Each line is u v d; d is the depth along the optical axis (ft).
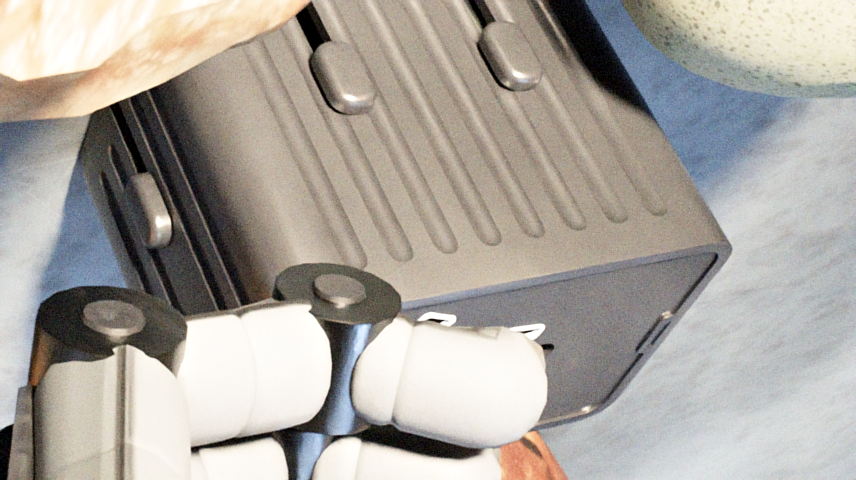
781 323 1.400
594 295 0.783
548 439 1.418
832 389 1.564
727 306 1.335
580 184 0.781
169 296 0.811
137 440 0.477
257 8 0.441
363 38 0.800
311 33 0.869
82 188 0.914
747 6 0.715
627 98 0.820
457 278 0.734
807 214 1.256
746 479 1.676
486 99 0.797
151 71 0.419
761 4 0.711
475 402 0.558
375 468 0.592
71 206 0.924
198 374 0.533
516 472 1.231
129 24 0.374
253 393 0.544
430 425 0.565
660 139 0.811
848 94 0.749
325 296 0.569
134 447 0.472
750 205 1.212
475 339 0.564
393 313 0.567
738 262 1.279
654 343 0.846
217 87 0.763
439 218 0.752
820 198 1.243
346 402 0.569
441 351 0.561
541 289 0.759
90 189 0.878
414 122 0.778
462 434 0.564
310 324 0.557
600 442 1.464
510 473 1.226
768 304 1.360
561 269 0.751
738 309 1.347
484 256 0.744
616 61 0.834
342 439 0.596
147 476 0.463
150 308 0.542
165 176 0.799
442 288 0.729
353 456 0.594
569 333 0.805
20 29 0.327
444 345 0.562
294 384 0.551
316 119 0.765
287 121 0.763
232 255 0.745
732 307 1.340
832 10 0.699
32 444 0.503
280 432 0.590
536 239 0.757
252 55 0.780
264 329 0.549
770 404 1.537
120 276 0.995
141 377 0.505
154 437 0.481
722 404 1.495
